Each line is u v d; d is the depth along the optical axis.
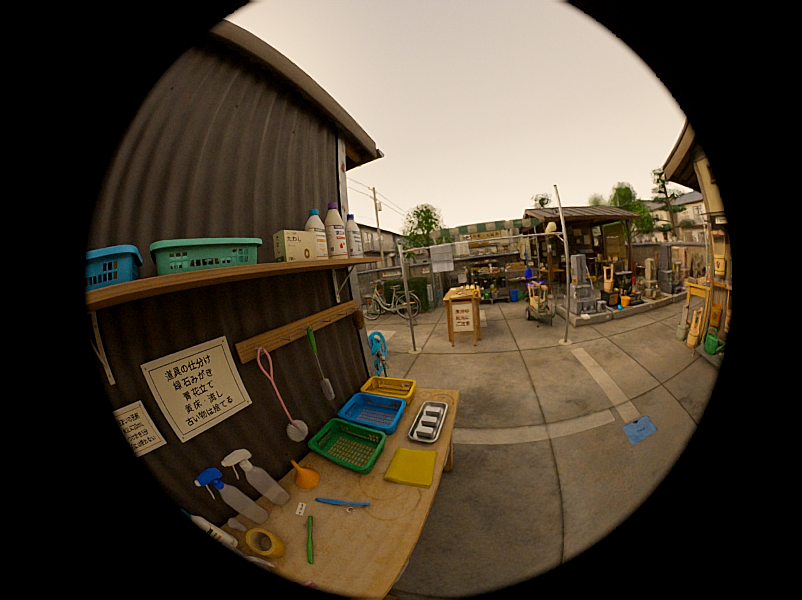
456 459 0.944
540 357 1.986
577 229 5.580
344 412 0.689
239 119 0.317
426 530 0.404
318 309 0.724
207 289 0.317
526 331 2.848
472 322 2.808
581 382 1.259
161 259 0.129
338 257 0.690
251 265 0.299
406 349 3.045
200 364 0.252
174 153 0.146
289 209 0.597
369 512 0.254
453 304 2.921
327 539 0.129
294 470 0.372
